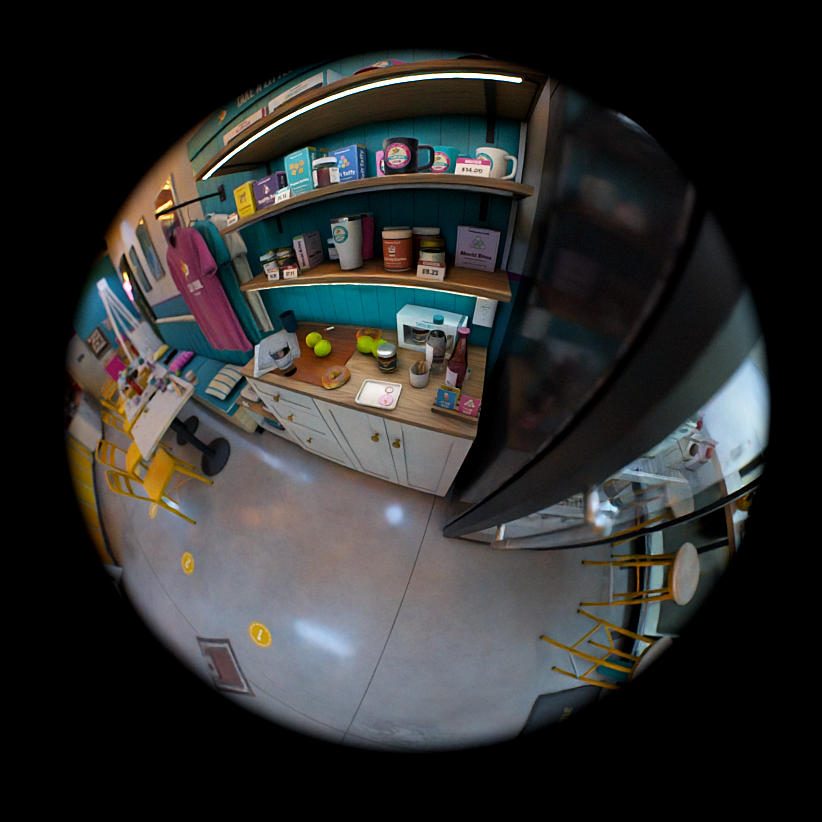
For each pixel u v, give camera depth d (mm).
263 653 499
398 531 1173
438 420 625
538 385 319
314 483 1349
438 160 304
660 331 76
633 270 95
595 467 145
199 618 490
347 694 415
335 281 533
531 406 334
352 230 442
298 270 556
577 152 117
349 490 1334
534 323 389
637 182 52
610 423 126
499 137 252
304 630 694
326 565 1003
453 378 635
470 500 645
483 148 246
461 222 499
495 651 632
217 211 505
